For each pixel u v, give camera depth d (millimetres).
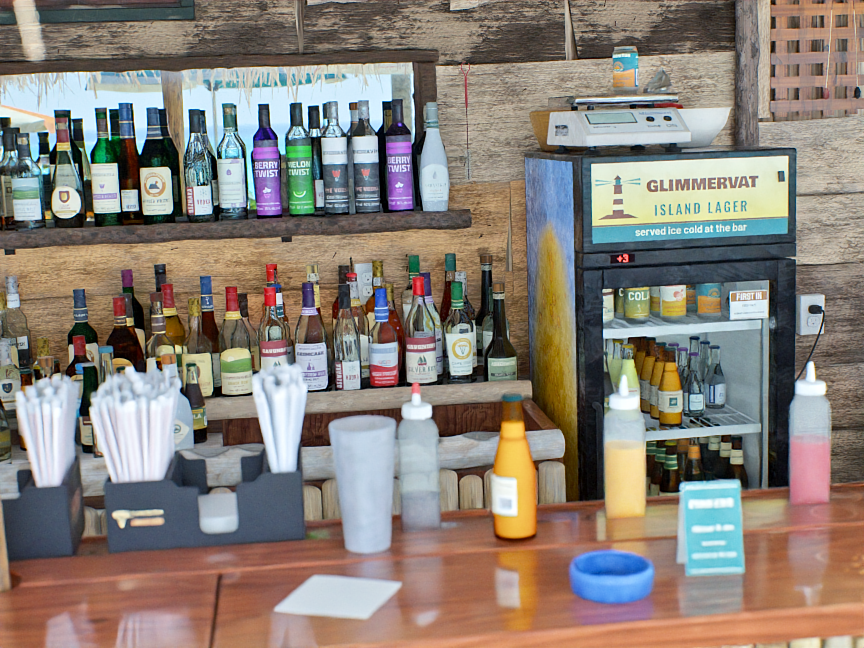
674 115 3227
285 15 3702
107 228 3468
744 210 3188
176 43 3680
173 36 3677
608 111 3218
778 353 3260
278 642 1500
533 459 3145
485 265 3773
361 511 1782
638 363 3612
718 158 3158
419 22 3755
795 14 3850
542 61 3824
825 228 3970
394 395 3477
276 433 1858
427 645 1494
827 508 1925
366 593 1640
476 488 3101
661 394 3390
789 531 1827
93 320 3751
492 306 3680
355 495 1778
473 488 3099
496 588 1647
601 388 3197
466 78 3723
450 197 3823
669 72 3848
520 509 1810
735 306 3234
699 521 1672
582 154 3239
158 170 3487
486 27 3778
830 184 3952
